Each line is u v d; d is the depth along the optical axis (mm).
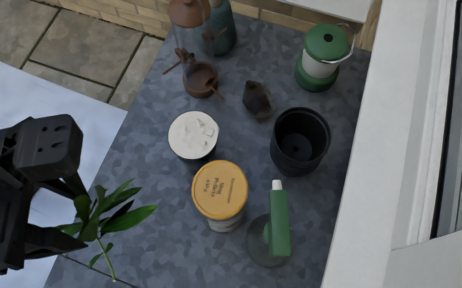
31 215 895
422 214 522
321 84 845
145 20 1889
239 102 869
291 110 700
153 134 833
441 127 576
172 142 694
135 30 2011
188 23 640
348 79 899
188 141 693
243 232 745
